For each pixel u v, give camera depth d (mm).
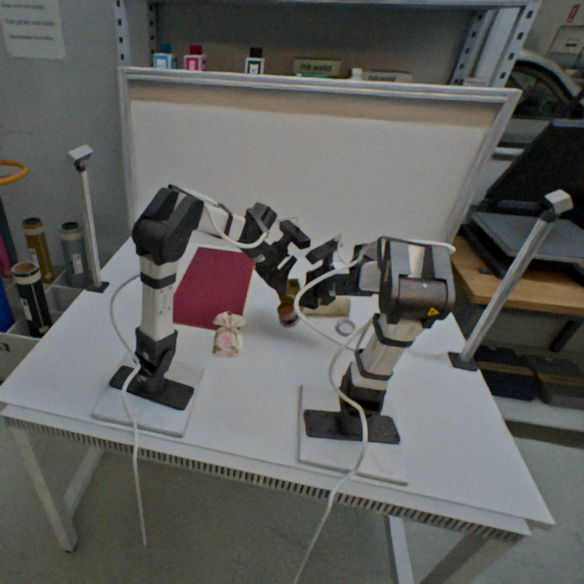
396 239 646
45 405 897
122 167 2077
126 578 1354
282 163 1335
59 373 980
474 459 818
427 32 1529
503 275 1509
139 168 1461
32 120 2021
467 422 896
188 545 1448
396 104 1165
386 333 644
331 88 1153
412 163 1245
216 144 1349
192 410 901
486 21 1481
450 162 1219
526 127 3559
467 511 731
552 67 3404
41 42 1799
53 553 1411
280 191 1392
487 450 837
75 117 1971
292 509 1570
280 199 1408
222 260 1468
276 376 997
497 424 894
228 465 793
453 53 1550
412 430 873
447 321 1209
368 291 838
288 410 909
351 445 821
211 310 1211
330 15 1553
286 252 992
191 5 1618
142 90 1302
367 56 1606
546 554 1465
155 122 1352
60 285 2176
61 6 1707
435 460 813
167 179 1461
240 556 1423
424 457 818
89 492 1600
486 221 1641
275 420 885
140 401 899
